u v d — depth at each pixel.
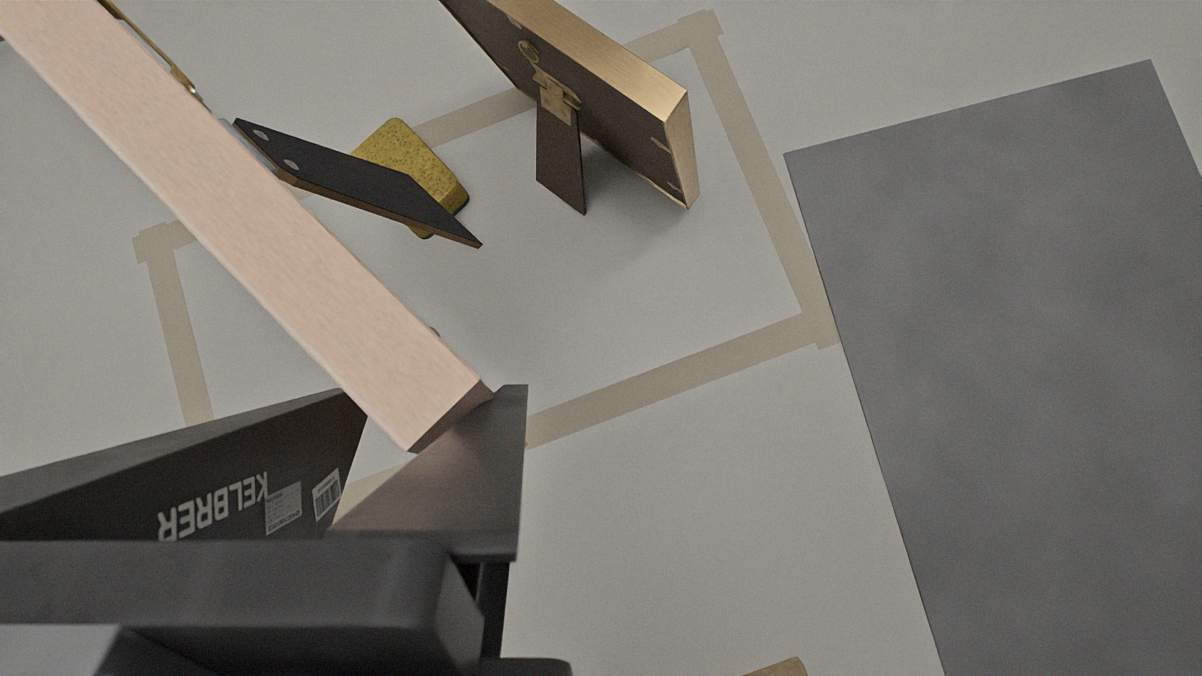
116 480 0.077
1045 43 0.529
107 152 0.589
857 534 0.484
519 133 0.557
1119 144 0.508
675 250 0.529
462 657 0.056
